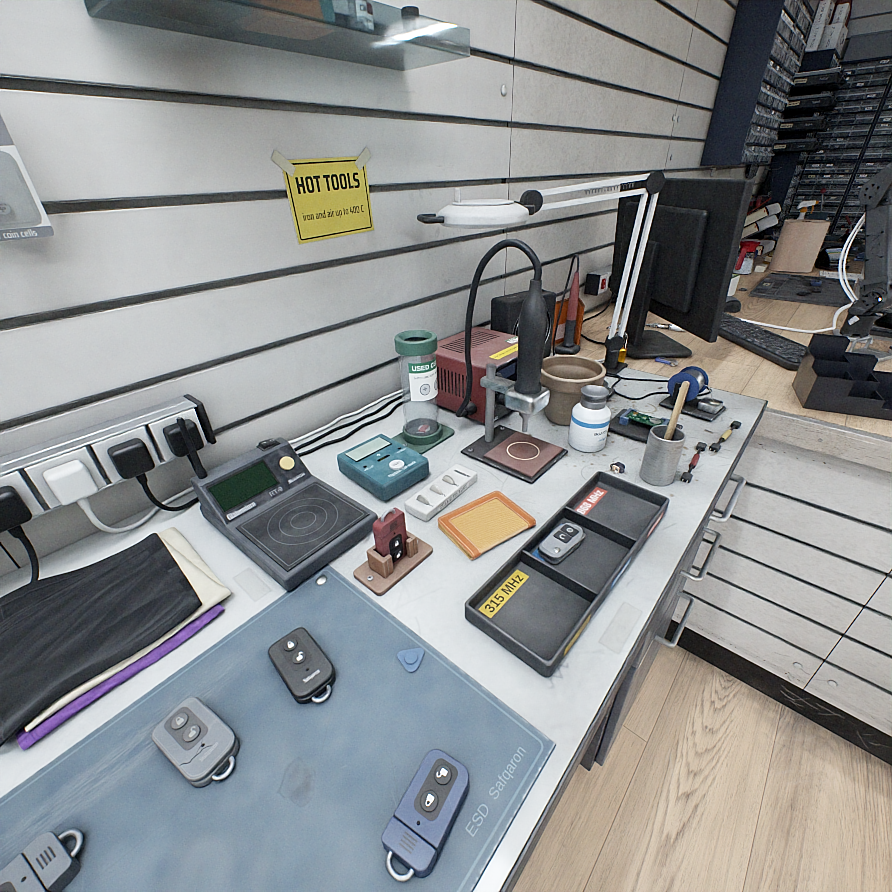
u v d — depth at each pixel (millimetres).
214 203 551
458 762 324
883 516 855
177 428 542
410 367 650
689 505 584
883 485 835
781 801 1004
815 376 858
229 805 316
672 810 995
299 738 352
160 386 572
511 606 452
